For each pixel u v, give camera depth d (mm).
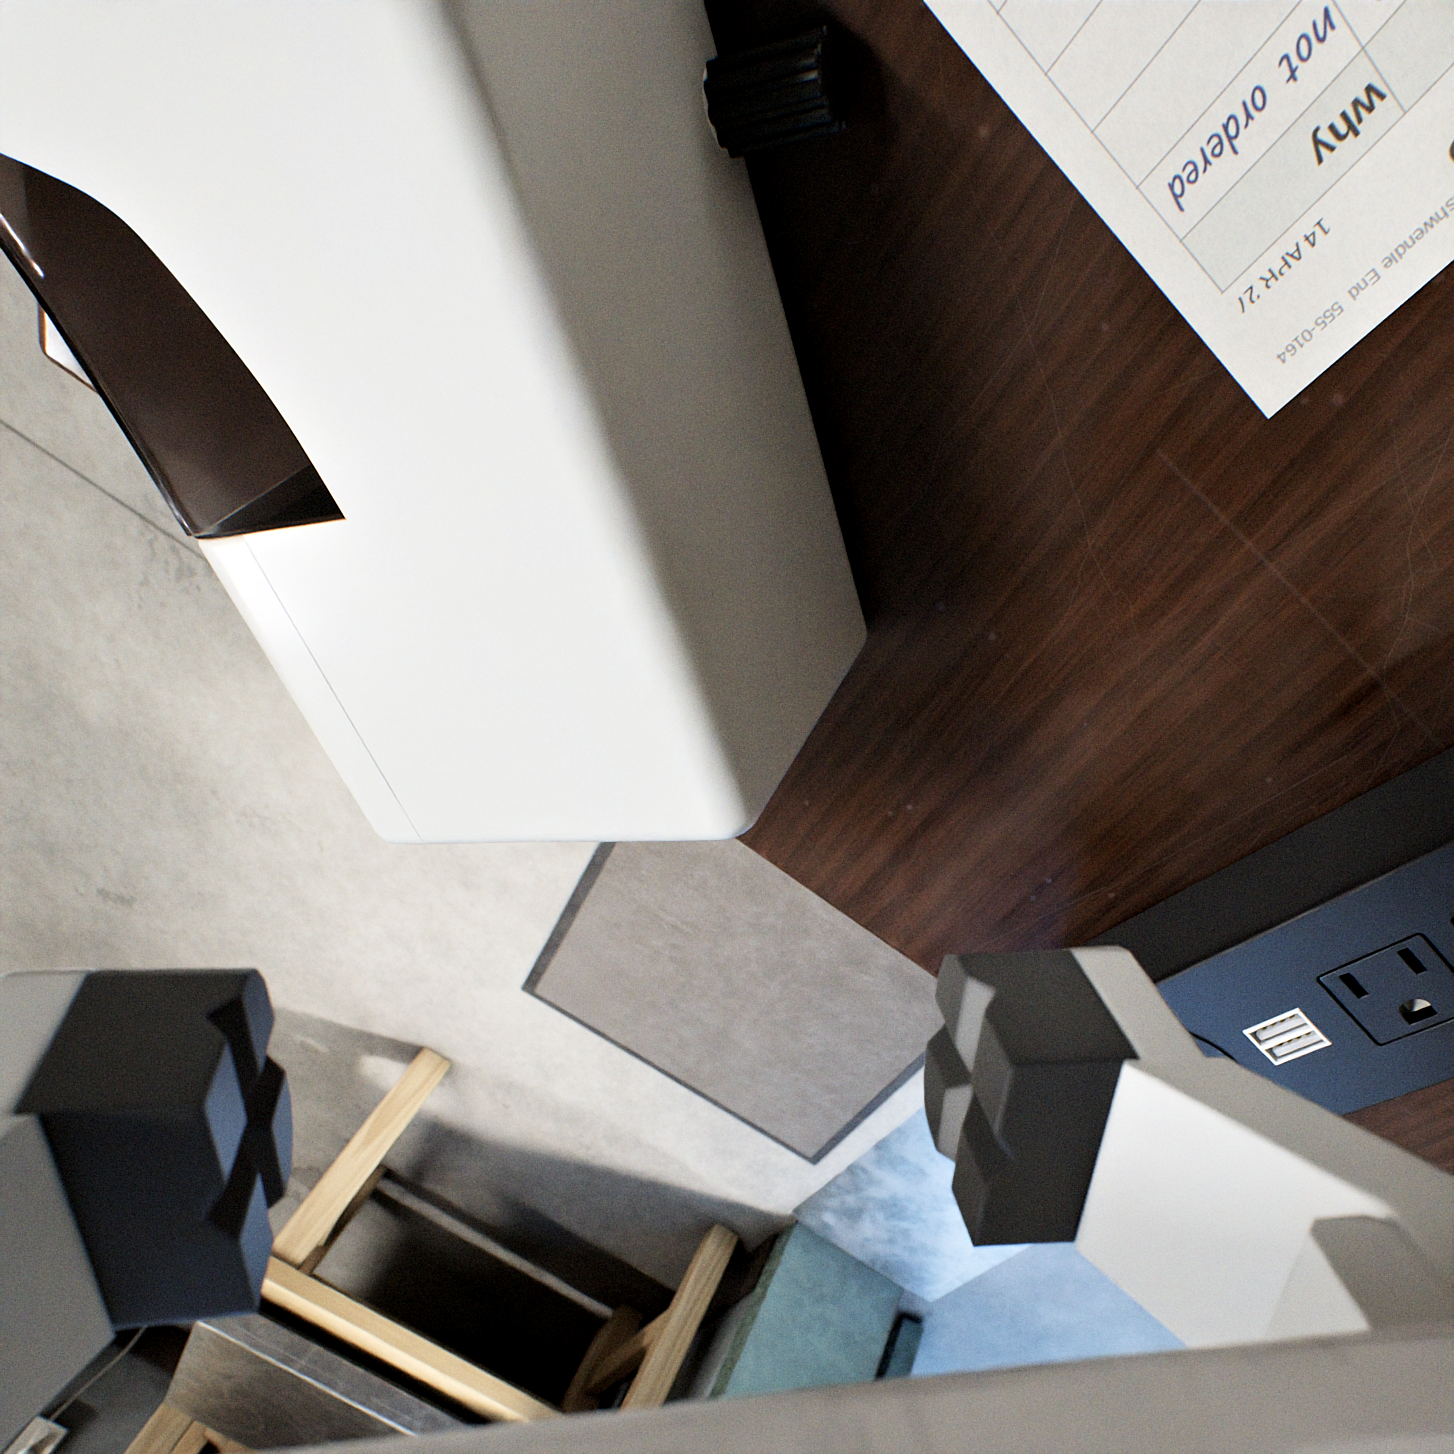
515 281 166
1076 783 290
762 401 223
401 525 198
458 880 1533
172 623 1368
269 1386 1605
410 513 196
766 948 1450
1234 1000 269
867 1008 1473
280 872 1625
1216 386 223
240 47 156
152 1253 76
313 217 167
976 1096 94
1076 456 239
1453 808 242
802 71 194
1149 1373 52
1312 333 213
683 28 195
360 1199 2062
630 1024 1631
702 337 204
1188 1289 87
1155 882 303
